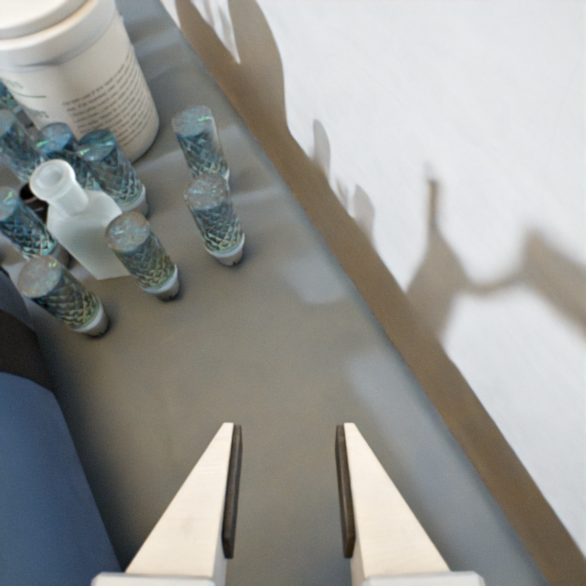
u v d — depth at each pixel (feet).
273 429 1.173
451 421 1.591
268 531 1.080
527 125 0.652
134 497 1.123
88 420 1.202
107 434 1.186
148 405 1.211
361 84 1.038
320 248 1.370
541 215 0.718
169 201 1.455
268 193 1.446
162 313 1.310
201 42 2.241
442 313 1.246
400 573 0.292
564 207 0.664
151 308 1.317
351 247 1.690
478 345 1.138
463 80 0.728
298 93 1.416
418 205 1.080
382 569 0.295
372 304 1.791
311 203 1.883
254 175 1.475
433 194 0.994
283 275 1.336
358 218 1.482
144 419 1.197
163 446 1.169
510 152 0.713
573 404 0.874
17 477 0.782
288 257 1.357
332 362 1.232
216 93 1.633
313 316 1.284
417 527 0.322
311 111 1.394
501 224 0.826
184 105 1.611
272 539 1.073
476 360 1.188
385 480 0.360
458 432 1.577
